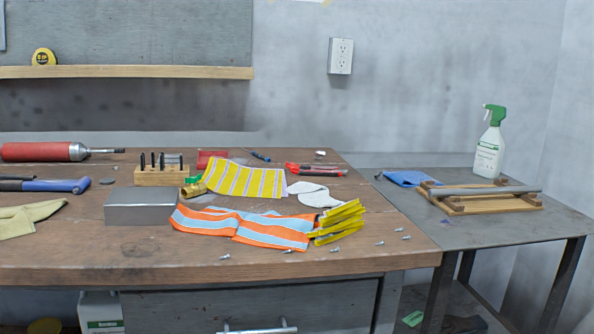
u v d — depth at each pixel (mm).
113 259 636
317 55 1340
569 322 1457
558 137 1558
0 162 1062
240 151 1311
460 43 1428
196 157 1220
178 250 682
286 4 1270
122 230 736
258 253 691
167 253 670
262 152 1314
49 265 598
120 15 1153
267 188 990
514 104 1553
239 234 746
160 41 1200
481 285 1813
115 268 618
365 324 815
